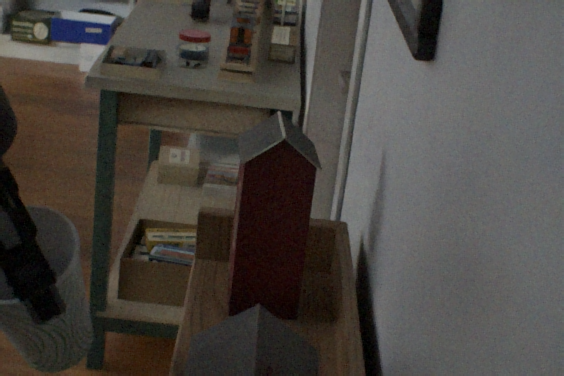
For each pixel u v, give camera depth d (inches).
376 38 43.03
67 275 25.63
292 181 34.59
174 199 141.24
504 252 18.01
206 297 37.42
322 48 88.84
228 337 29.23
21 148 172.85
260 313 29.67
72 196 156.60
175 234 119.07
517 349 16.50
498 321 17.89
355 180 45.17
